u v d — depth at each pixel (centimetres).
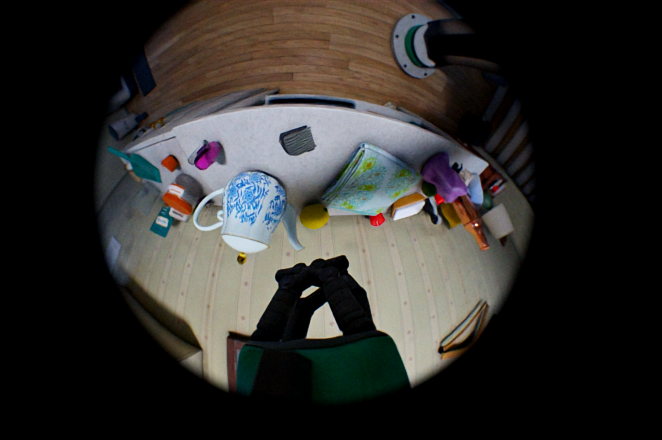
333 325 20.1
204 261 26.7
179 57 27.8
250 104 35.2
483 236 16.1
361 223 42.4
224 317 17.2
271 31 36.2
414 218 44.1
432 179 21.6
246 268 28.8
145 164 17.4
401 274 29.0
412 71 48.1
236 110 14.5
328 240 37.7
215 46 34.0
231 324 16.3
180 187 22.5
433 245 34.8
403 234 39.1
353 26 34.6
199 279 22.3
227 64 46.7
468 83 37.7
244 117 15.2
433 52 28.2
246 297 23.0
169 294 14.4
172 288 16.3
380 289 26.6
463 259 27.4
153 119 52.8
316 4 24.3
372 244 36.9
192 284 20.4
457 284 21.0
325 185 28.7
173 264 21.8
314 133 18.4
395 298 23.9
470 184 25.8
